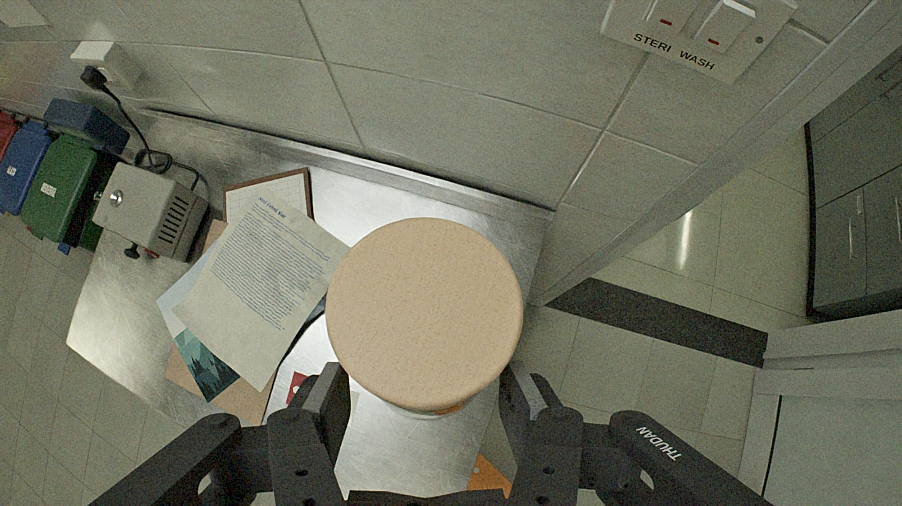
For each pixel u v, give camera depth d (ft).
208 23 1.259
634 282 4.696
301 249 2.111
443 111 1.473
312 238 2.136
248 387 1.964
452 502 0.231
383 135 1.815
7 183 3.443
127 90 2.095
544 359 4.528
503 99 1.291
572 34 0.914
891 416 2.059
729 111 0.921
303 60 1.385
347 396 0.452
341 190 2.228
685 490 0.216
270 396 1.962
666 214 1.600
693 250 4.757
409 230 0.434
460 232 0.434
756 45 0.674
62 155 3.456
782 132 0.876
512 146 1.556
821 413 2.952
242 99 1.841
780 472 3.261
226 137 2.227
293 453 0.245
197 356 2.010
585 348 4.534
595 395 4.390
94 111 2.264
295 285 2.048
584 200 1.781
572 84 1.097
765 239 4.739
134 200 1.873
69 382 4.611
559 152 1.478
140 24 1.328
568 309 4.658
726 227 4.810
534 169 1.672
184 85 1.837
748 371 4.314
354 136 1.914
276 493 0.203
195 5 1.160
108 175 3.770
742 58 0.727
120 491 0.191
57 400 4.541
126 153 2.997
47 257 5.161
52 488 4.153
